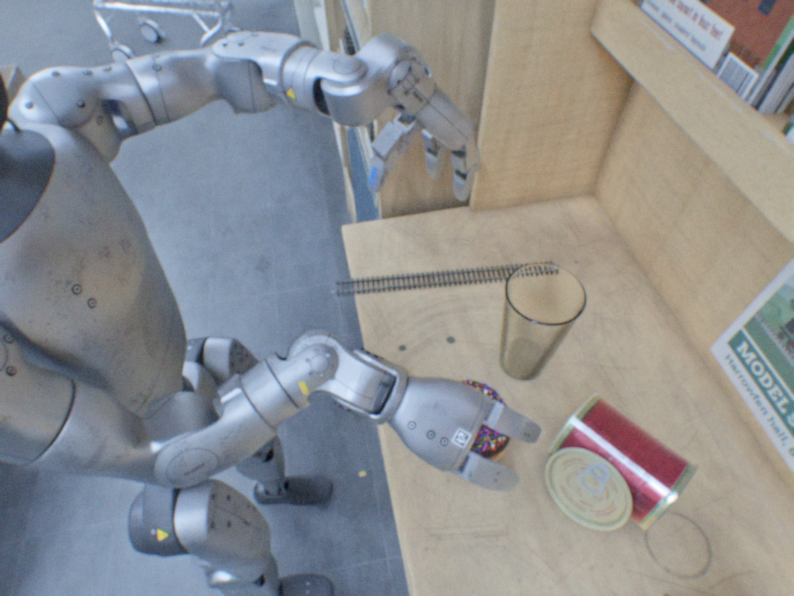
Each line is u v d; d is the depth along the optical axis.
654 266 0.736
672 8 0.547
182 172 2.196
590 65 0.683
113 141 0.512
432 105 0.532
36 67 2.804
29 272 0.366
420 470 0.593
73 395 0.377
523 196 0.850
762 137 0.422
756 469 0.581
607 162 0.810
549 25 0.629
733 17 0.475
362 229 0.840
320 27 2.113
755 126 0.427
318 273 1.818
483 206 0.851
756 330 0.572
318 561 1.247
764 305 0.555
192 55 0.523
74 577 1.243
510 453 0.602
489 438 0.565
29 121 0.456
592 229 0.822
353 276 0.779
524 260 0.786
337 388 0.470
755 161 0.433
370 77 0.470
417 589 0.519
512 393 0.649
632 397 0.641
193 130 2.385
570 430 0.539
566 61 0.671
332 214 2.003
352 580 1.219
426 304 0.741
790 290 0.520
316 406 1.501
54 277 0.381
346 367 0.473
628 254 0.787
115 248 0.444
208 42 2.916
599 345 0.689
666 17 0.557
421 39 0.651
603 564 0.527
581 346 0.689
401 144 0.562
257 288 1.784
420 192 0.851
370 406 0.475
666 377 0.656
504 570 0.527
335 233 1.938
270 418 0.456
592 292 0.744
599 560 0.530
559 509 0.562
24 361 0.353
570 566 0.527
